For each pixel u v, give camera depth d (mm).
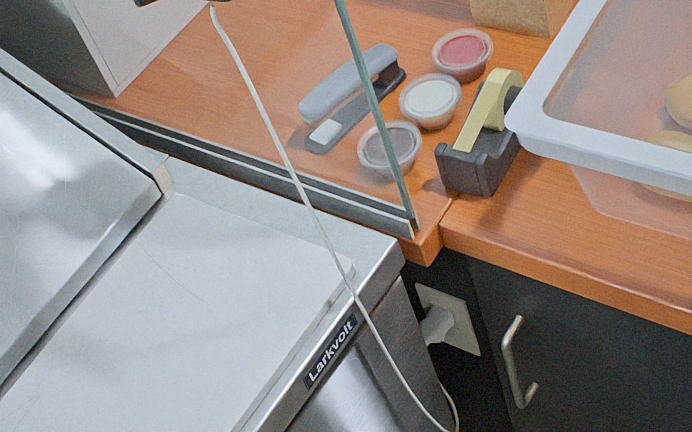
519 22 1221
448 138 1153
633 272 977
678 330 966
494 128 1107
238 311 1024
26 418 1006
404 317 1132
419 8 1313
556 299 1074
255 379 967
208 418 952
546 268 1021
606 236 1012
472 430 1529
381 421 1161
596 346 1098
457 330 1292
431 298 1273
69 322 1074
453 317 1271
